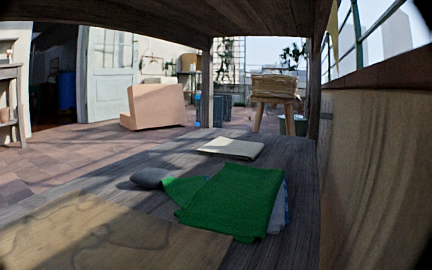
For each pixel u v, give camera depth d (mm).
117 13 445
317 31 450
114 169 491
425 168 101
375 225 185
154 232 264
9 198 772
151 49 4149
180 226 281
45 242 200
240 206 307
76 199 322
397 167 158
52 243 203
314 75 755
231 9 539
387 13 291
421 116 113
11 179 981
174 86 2672
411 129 133
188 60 5059
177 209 340
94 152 1655
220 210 305
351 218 296
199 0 474
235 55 8735
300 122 1621
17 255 157
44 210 269
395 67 135
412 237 96
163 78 3939
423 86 90
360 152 316
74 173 1211
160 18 597
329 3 260
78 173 1218
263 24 668
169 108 2620
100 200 330
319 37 491
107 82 3115
